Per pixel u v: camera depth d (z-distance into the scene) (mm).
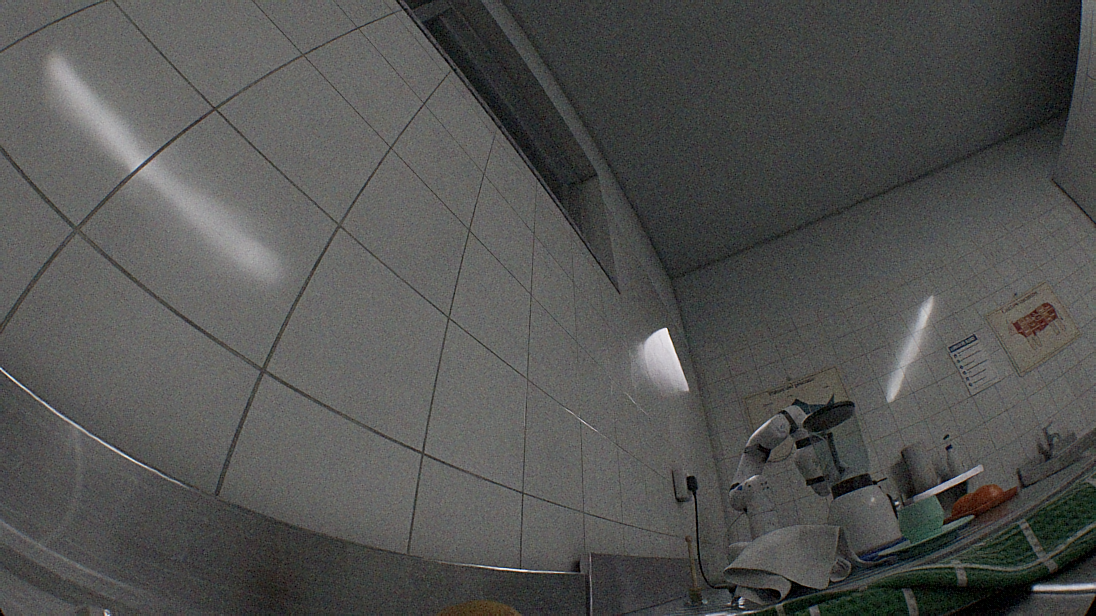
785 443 1596
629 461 709
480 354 426
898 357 1451
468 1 1057
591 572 395
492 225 565
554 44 1519
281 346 225
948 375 1228
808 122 1695
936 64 1253
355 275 307
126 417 120
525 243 647
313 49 329
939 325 1369
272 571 140
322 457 221
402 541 244
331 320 270
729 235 2327
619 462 663
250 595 123
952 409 1141
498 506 352
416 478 283
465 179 541
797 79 1527
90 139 121
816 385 1659
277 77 277
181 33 185
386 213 368
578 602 351
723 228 2286
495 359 449
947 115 1454
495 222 577
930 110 1467
